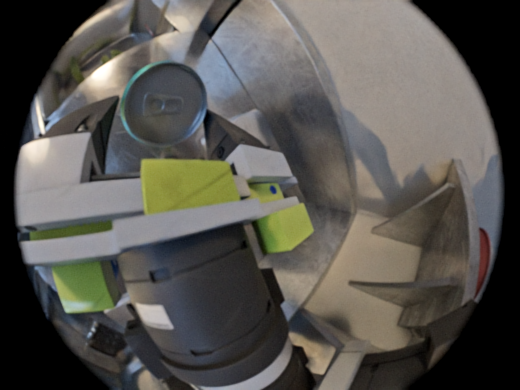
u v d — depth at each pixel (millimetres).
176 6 118
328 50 184
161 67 53
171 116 79
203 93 84
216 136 92
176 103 76
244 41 215
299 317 330
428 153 170
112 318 155
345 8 74
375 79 169
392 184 307
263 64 250
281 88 281
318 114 277
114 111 51
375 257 338
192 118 91
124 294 208
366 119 253
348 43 144
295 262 424
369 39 108
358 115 261
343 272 369
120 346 189
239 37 209
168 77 61
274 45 196
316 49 197
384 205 374
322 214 505
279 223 66
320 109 264
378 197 376
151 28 169
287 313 310
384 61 125
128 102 52
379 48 110
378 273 298
